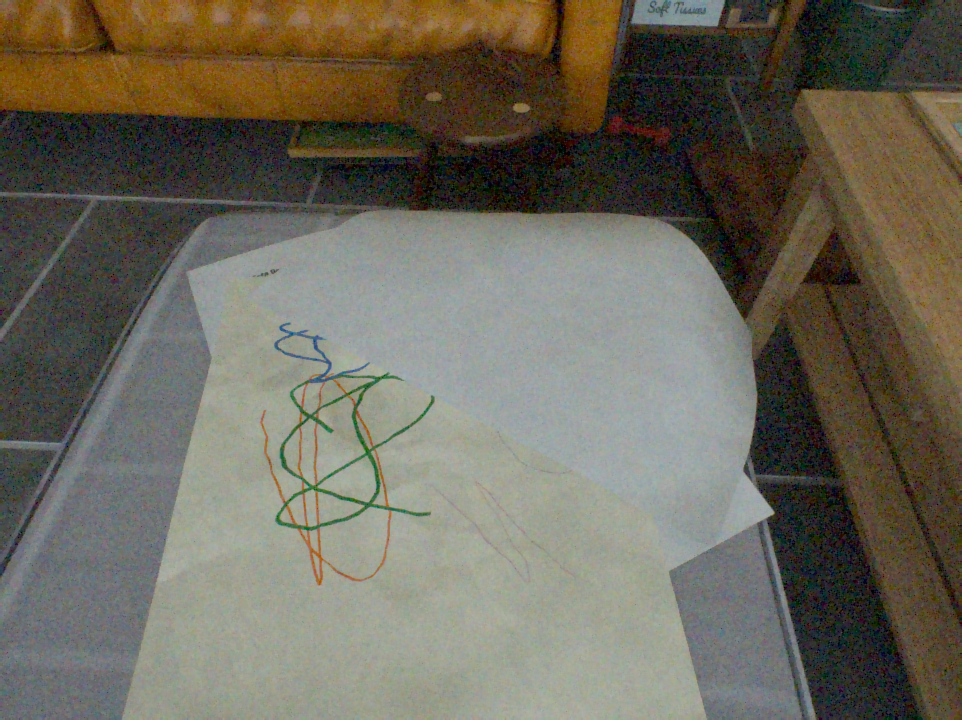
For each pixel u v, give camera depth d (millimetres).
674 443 468
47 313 1123
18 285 1167
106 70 1217
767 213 1285
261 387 494
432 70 1027
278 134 1487
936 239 594
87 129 1493
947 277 562
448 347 518
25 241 1243
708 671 372
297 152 1339
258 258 595
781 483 927
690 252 636
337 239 614
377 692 358
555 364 507
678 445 468
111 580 403
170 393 497
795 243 856
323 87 1225
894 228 604
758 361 1070
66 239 1251
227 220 642
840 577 839
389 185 1368
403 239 611
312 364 508
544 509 428
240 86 1230
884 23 1395
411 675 363
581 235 621
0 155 1424
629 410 480
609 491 438
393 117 1272
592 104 1208
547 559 407
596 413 477
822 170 706
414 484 442
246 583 399
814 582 835
